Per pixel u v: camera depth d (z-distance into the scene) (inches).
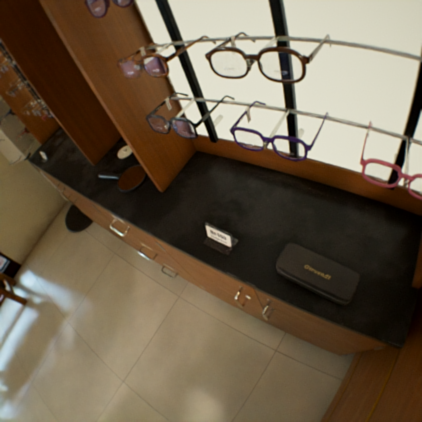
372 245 18.75
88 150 34.65
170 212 26.77
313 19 11.95
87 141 34.00
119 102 20.09
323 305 17.42
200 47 18.23
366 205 20.94
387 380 17.18
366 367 25.89
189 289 53.83
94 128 34.25
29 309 61.66
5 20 17.25
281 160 24.42
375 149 17.06
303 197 23.38
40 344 53.84
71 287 62.36
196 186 27.88
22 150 52.09
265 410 35.66
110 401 42.11
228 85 20.36
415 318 18.42
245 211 24.29
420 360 13.30
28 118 44.73
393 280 16.57
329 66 14.08
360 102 14.83
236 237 22.96
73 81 28.63
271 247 21.45
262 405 36.37
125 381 44.47
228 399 38.50
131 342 49.62
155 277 57.71
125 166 33.86
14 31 18.92
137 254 62.87
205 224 24.69
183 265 35.17
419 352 14.18
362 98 14.49
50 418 40.52
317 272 17.39
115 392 43.25
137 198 29.44
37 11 19.96
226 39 13.90
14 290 67.85
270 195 24.55
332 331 21.75
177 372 43.74
